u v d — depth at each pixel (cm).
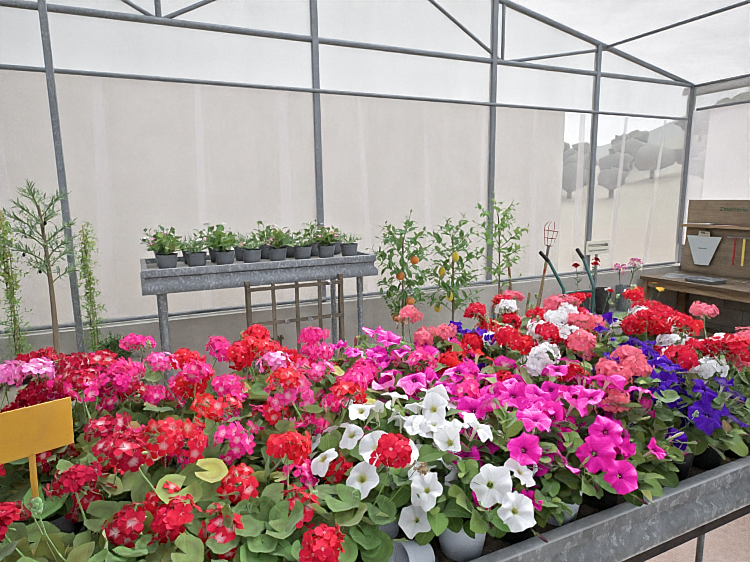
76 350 342.2
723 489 140.9
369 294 436.6
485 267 444.2
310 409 125.4
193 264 307.0
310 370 140.6
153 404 137.1
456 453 111.3
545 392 127.8
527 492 104.9
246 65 371.7
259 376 146.7
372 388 150.4
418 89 433.3
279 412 128.3
